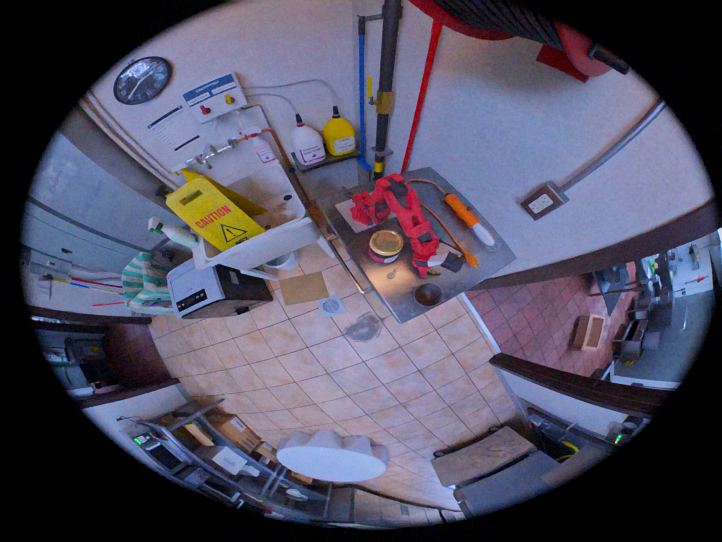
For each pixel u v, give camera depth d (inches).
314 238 38.38
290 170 40.45
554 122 7.42
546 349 46.24
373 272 20.92
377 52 12.55
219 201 22.48
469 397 41.29
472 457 18.58
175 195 17.00
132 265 25.83
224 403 36.17
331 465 20.77
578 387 13.03
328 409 39.99
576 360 41.98
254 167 33.68
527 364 32.45
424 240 15.90
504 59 4.66
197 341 45.48
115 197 11.88
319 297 53.72
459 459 19.75
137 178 14.91
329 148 36.62
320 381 44.21
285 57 11.63
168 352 41.28
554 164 10.67
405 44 8.72
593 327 45.62
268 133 28.74
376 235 17.03
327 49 12.23
